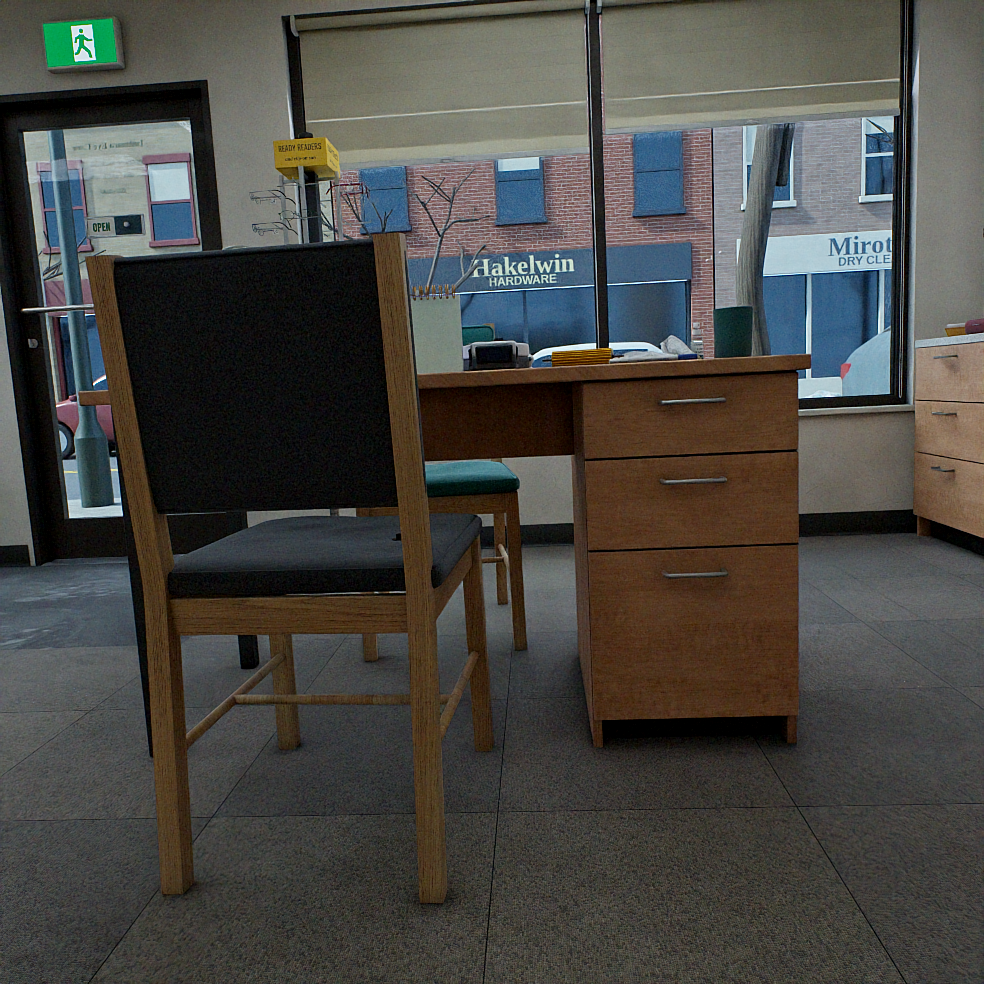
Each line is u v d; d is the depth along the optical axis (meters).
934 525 3.385
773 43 3.325
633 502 1.515
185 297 1.061
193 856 1.291
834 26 3.304
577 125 3.408
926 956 0.992
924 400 3.348
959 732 1.588
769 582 1.521
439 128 3.441
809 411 3.454
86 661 2.307
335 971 1.017
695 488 1.505
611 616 1.547
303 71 3.443
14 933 1.123
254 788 1.506
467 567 1.497
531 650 2.207
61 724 1.857
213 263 1.049
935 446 3.210
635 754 1.564
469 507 2.171
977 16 3.233
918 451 3.355
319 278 1.035
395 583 1.133
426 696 1.127
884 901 1.098
